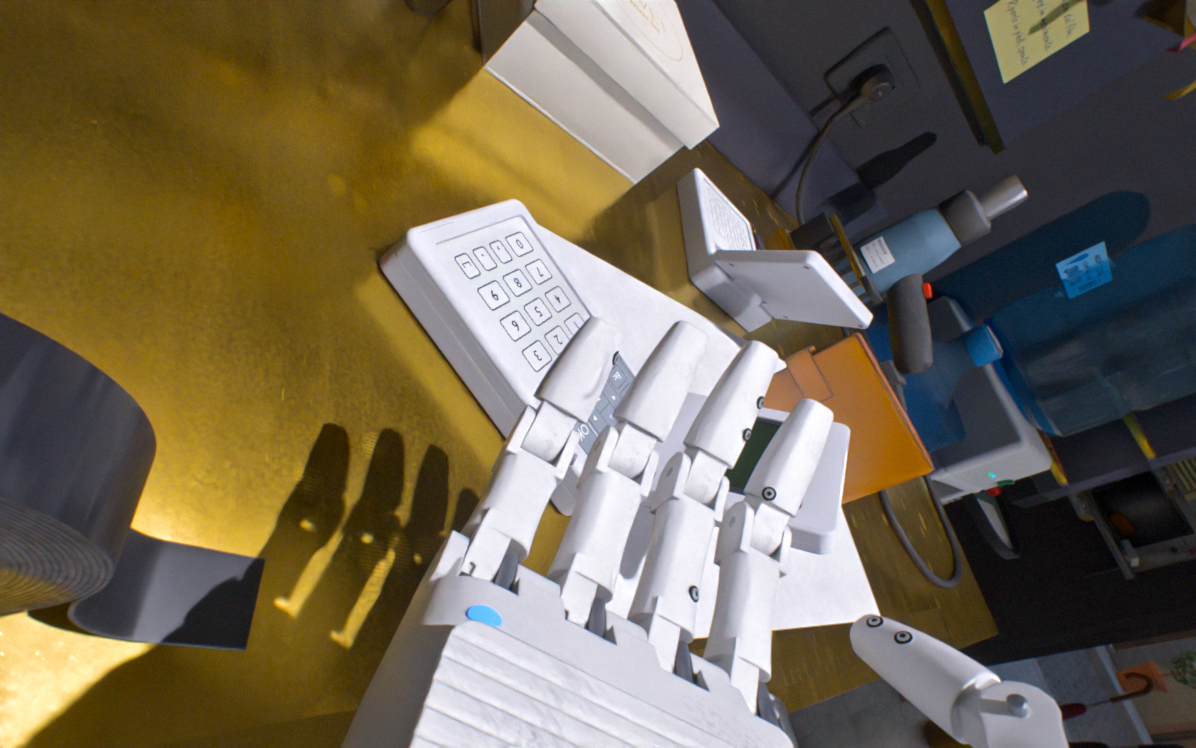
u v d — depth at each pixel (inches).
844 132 31.65
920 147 33.79
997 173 37.17
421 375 10.08
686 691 4.33
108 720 5.60
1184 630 104.01
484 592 4.05
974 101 30.34
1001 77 29.52
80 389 3.93
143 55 8.83
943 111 31.74
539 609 4.24
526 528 4.98
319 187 10.20
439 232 10.43
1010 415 42.46
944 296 46.89
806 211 35.45
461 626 3.39
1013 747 3.94
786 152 30.96
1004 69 29.09
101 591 5.68
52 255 6.88
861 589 19.70
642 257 18.35
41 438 3.64
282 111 10.33
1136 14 27.81
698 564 5.56
